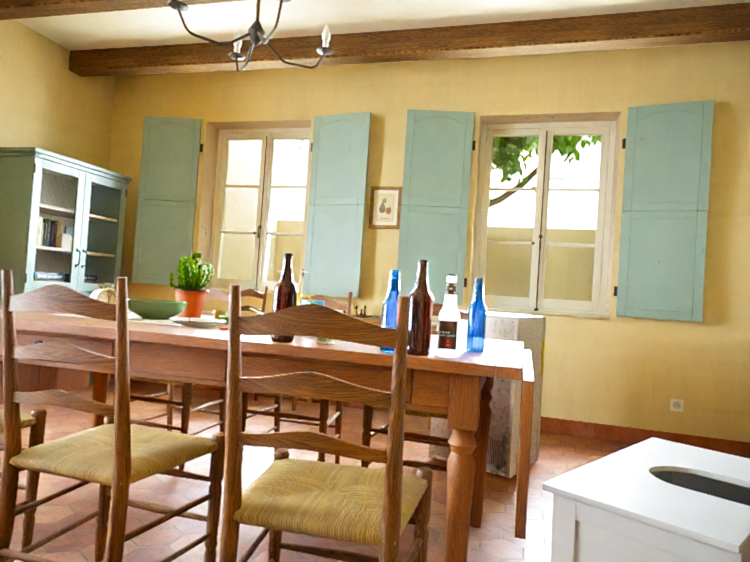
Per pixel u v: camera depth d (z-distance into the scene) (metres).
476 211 4.386
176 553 1.531
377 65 4.454
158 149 4.861
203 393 4.551
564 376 3.965
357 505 1.236
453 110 4.269
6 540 1.432
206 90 4.875
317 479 1.375
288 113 4.650
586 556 0.960
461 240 4.170
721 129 3.767
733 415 3.673
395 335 1.076
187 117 4.916
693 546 0.844
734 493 1.281
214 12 3.808
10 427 1.428
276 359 1.671
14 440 1.435
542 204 4.229
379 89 4.440
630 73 3.937
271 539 1.534
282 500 1.215
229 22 3.936
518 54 3.768
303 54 4.059
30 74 4.297
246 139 4.980
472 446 1.493
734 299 3.701
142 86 5.059
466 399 1.488
